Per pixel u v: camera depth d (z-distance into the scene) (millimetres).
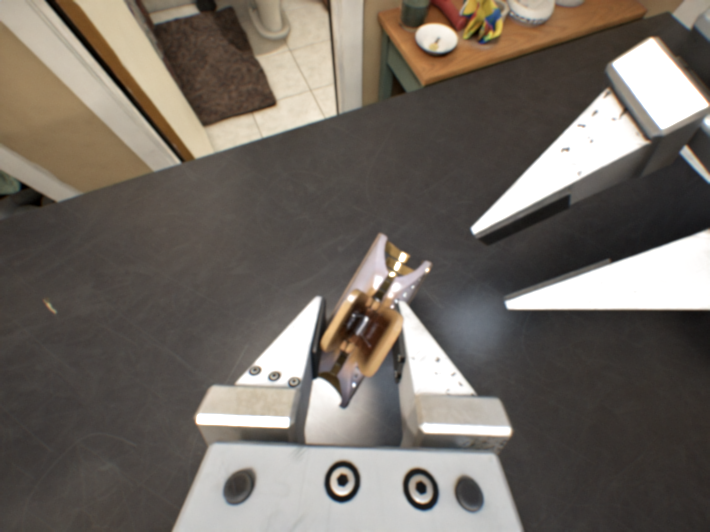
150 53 1113
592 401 408
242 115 1697
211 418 77
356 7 759
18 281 441
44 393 392
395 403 400
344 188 512
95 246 463
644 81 77
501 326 439
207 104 1701
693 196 527
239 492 60
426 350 109
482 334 434
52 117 708
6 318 423
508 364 421
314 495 62
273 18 1812
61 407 387
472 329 436
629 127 81
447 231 489
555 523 360
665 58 75
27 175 788
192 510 59
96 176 885
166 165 936
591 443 390
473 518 61
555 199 94
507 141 557
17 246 459
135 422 383
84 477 362
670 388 416
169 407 390
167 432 381
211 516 58
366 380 408
